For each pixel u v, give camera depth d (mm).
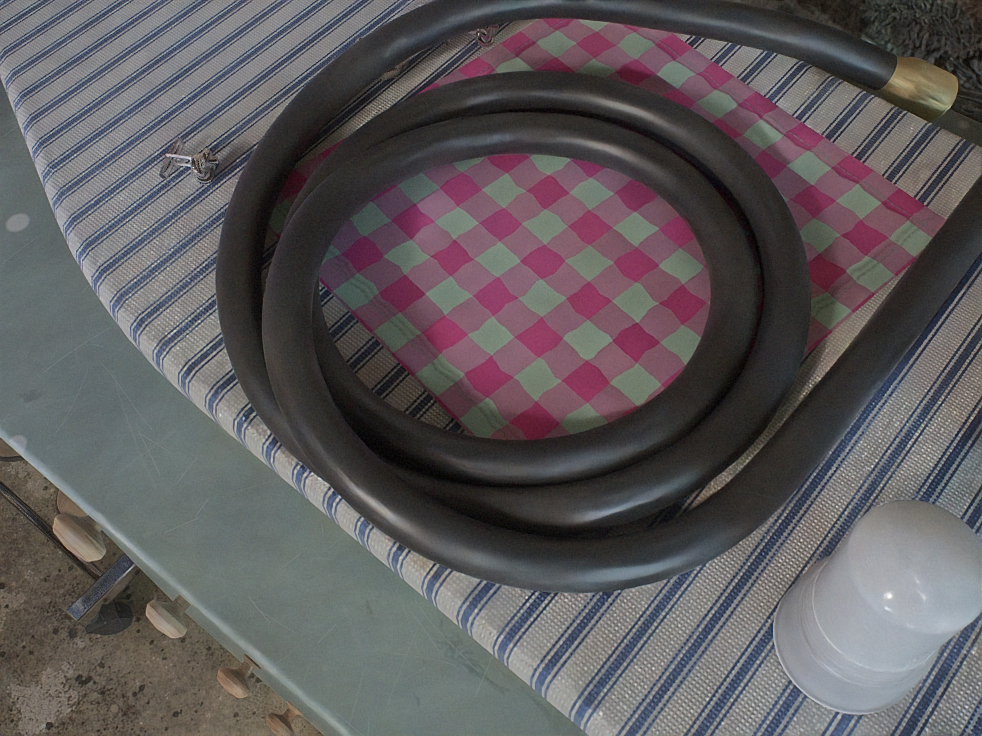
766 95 440
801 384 362
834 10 653
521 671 318
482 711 402
